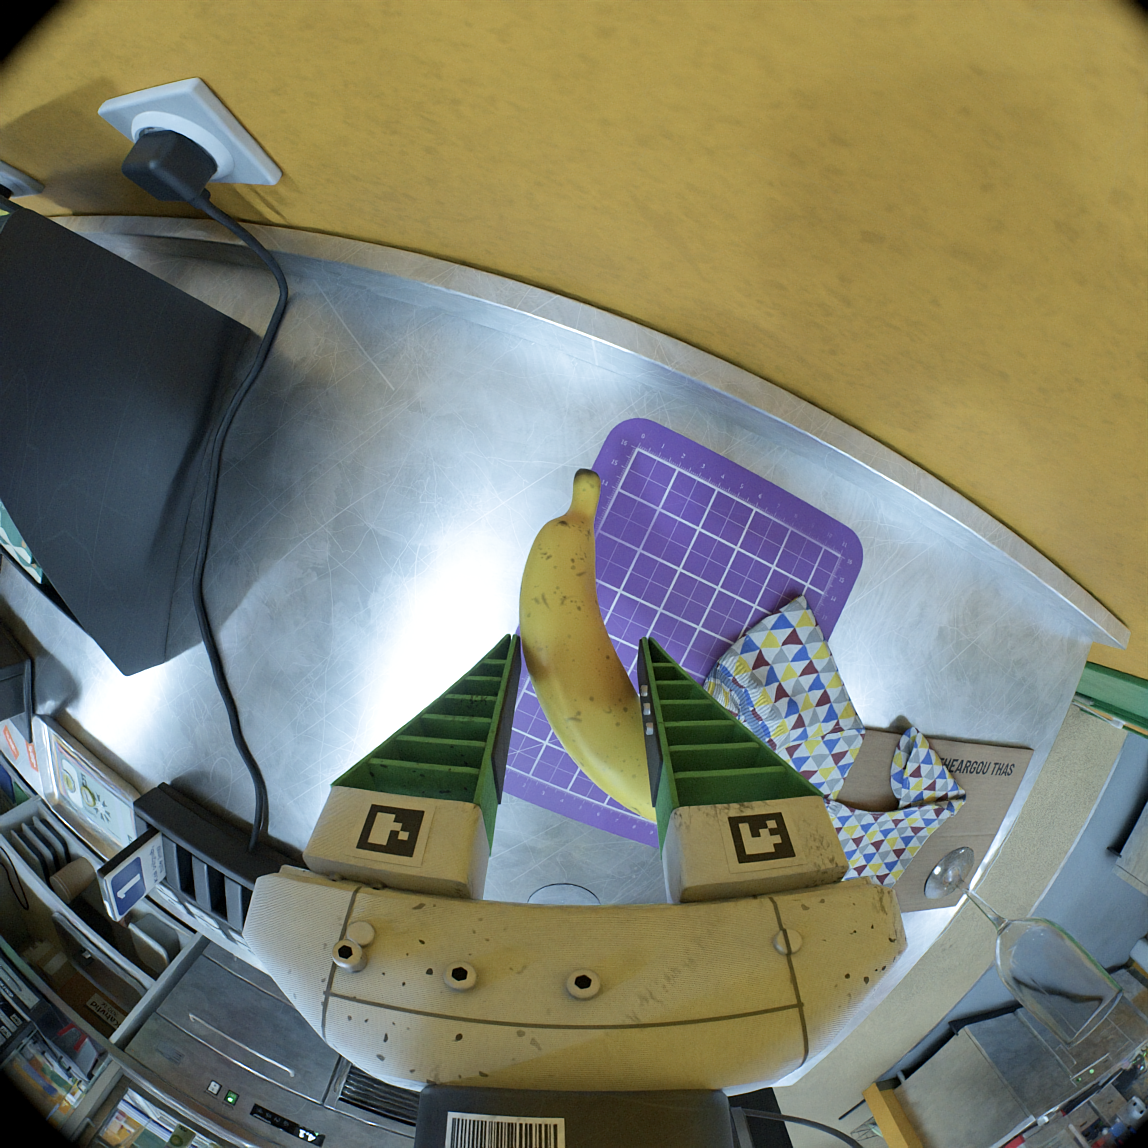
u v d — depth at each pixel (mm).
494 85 99
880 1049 1477
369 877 92
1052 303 89
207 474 278
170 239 222
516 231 191
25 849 712
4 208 60
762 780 123
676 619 295
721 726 141
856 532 297
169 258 259
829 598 297
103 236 219
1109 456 129
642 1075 52
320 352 275
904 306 135
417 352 278
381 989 63
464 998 64
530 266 224
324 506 284
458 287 235
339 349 276
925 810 297
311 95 105
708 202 131
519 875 310
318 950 67
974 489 246
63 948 594
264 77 92
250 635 289
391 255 231
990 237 84
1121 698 696
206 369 245
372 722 297
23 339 102
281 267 255
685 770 134
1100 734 1350
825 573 296
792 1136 1568
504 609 294
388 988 63
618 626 294
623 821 305
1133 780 1405
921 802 303
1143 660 329
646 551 291
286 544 285
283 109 113
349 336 275
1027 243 77
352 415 280
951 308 121
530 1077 52
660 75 82
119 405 183
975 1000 1489
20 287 87
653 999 66
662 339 241
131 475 211
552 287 242
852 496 295
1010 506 236
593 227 170
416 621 292
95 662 285
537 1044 57
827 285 147
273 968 63
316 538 286
